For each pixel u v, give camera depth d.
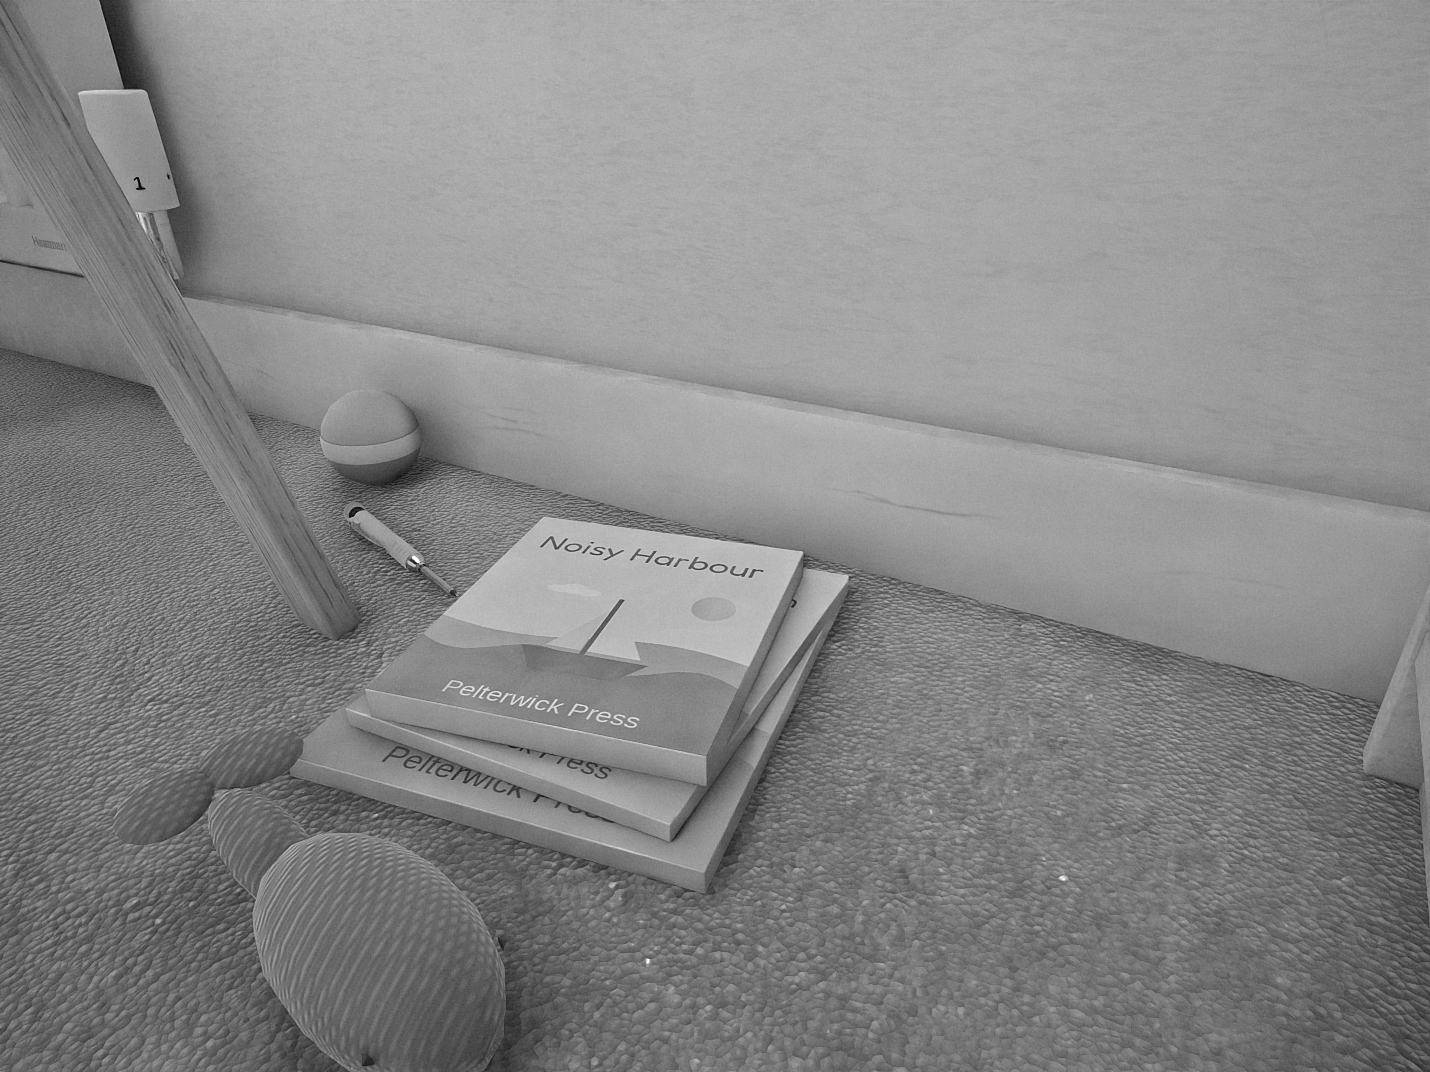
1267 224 0.428
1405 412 0.431
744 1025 0.325
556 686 0.430
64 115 0.367
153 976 0.347
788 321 0.567
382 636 0.537
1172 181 0.439
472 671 0.441
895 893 0.373
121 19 0.753
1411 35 0.380
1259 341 0.448
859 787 0.425
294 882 0.312
